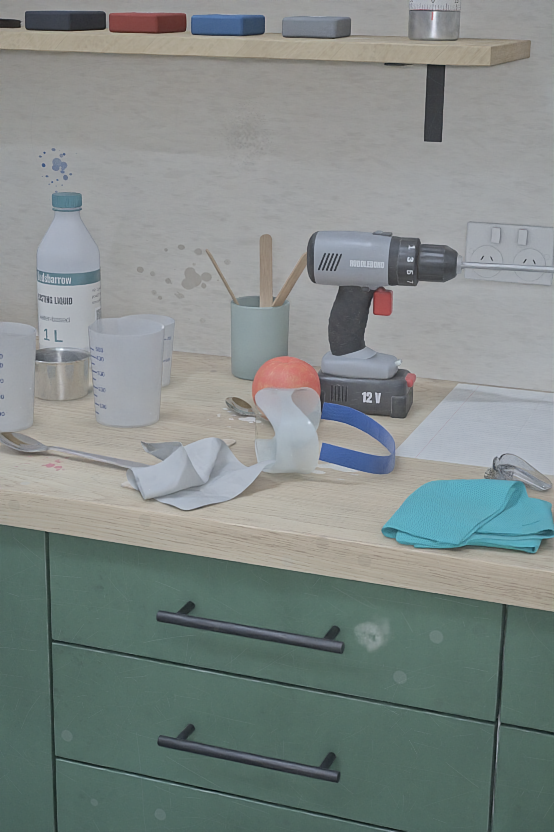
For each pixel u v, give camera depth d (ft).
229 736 5.117
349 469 5.278
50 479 5.129
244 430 5.724
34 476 5.158
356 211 6.449
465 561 4.484
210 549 4.793
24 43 5.971
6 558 5.255
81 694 5.296
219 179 6.638
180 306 6.876
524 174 6.147
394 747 4.895
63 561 5.171
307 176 6.487
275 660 4.970
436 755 4.847
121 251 6.909
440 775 4.861
